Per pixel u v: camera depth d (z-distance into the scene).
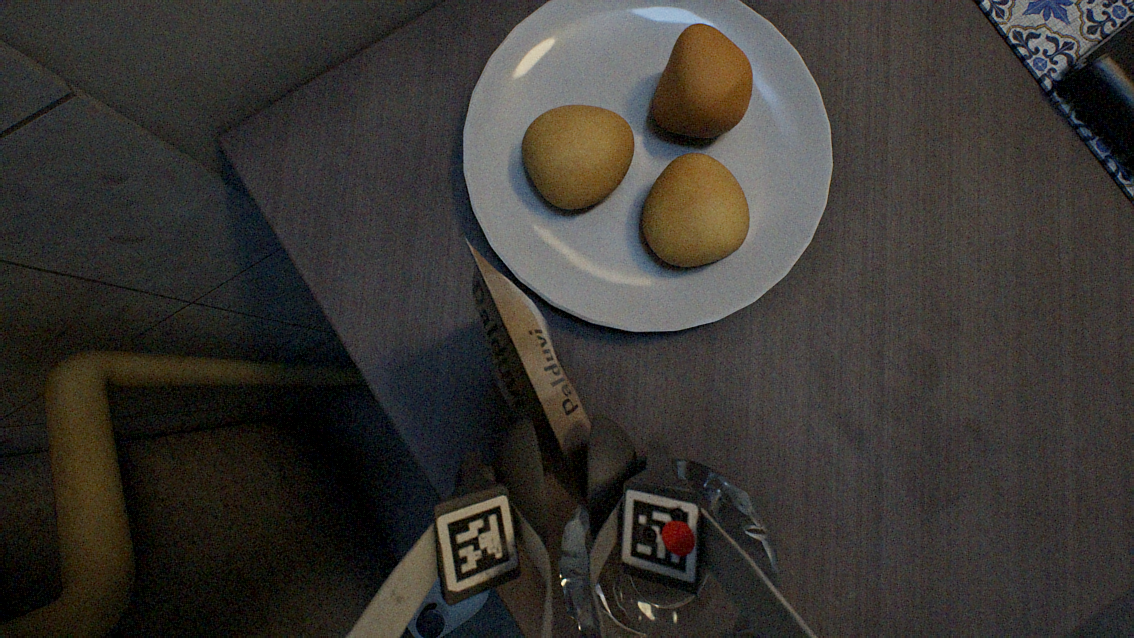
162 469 0.596
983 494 0.266
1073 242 0.279
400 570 0.092
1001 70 0.288
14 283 0.287
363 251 0.276
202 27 0.229
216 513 0.631
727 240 0.241
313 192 0.279
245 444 0.763
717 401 0.270
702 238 0.240
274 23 0.247
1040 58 0.286
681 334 0.273
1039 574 0.263
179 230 0.326
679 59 0.238
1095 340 0.274
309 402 0.923
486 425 0.268
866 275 0.277
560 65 0.278
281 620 0.624
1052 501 0.266
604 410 0.269
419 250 0.276
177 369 0.419
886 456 0.268
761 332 0.273
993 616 0.261
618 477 0.133
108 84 0.227
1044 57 0.286
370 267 0.275
